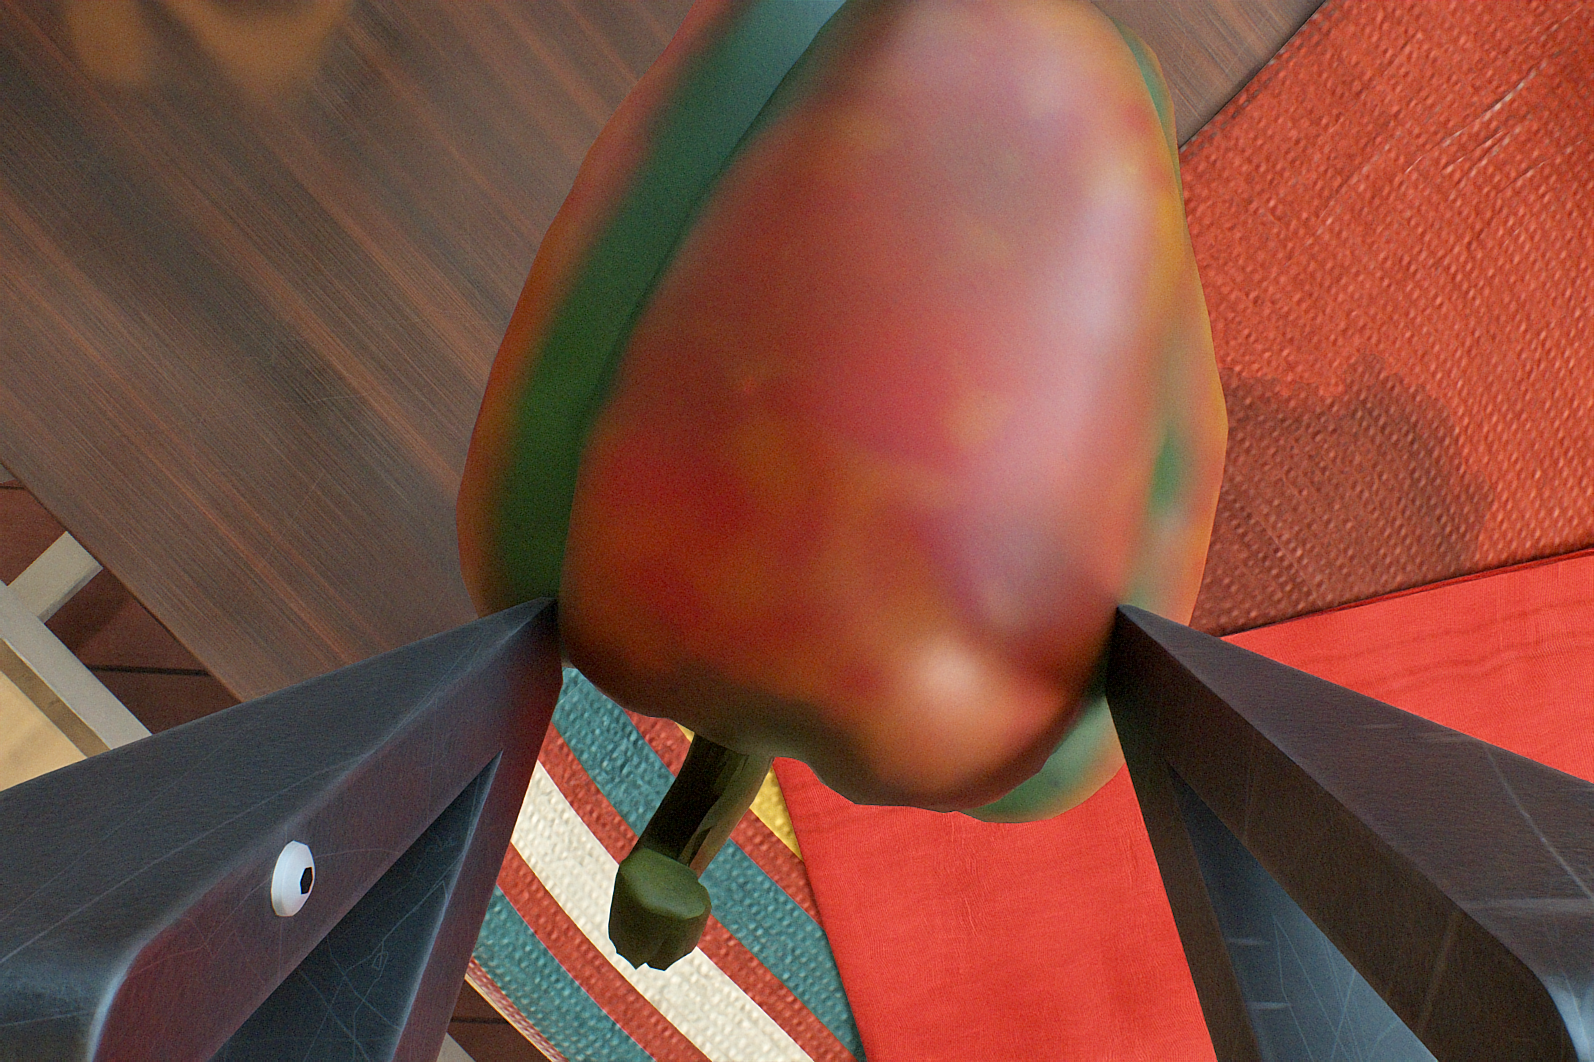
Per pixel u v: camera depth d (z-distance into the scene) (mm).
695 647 127
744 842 296
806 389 125
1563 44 271
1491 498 285
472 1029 1106
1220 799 115
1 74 274
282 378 283
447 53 274
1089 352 131
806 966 300
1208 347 151
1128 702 139
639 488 129
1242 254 277
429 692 114
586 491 134
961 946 296
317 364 282
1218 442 155
